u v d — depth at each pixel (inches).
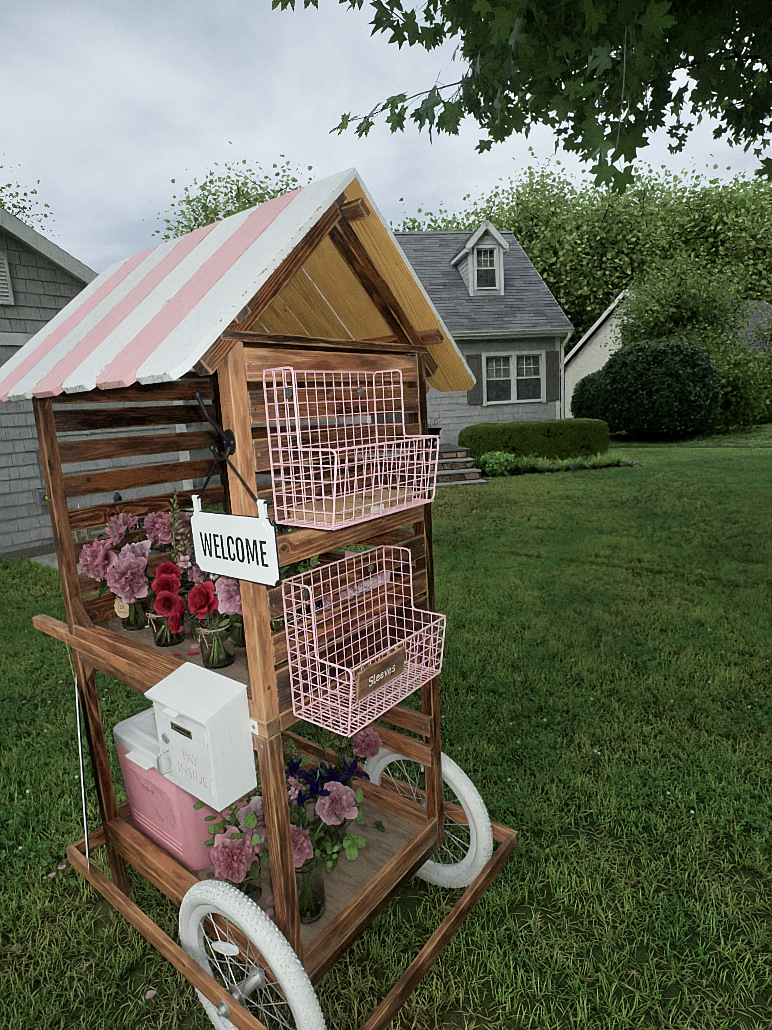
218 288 42.02
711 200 1570.91
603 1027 55.09
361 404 52.29
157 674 55.68
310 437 47.27
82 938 68.63
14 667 149.59
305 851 54.44
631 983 60.06
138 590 59.03
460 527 287.27
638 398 666.85
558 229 1388.55
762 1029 53.72
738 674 122.52
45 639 168.28
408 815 70.97
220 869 54.66
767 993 57.93
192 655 58.45
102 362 44.16
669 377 652.84
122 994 61.69
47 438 62.76
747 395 715.90
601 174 78.59
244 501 42.68
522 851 78.75
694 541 231.59
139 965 65.20
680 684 118.65
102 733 69.86
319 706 50.61
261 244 44.12
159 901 73.61
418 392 59.19
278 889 49.04
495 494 383.16
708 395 657.40
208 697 45.92
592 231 1483.08
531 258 1423.13
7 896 74.58
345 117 95.19
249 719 46.91
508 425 494.37
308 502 47.90
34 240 257.70
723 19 104.71
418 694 121.16
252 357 42.38
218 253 48.65
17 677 140.66
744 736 102.18
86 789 96.79
